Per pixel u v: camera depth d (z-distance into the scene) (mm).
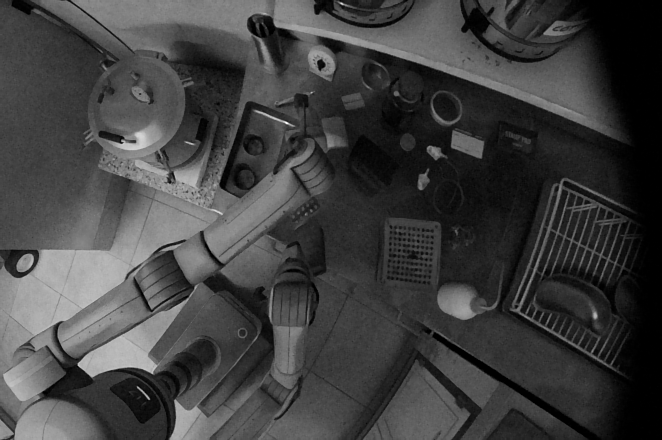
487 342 226
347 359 997
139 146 924
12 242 1511
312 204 598
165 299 588
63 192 1597
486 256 236
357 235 509
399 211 414
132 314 656
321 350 1109
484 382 263
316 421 1080
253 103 654
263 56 587
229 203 778
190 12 724
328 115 527
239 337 1262
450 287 292
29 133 1339
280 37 575
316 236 517
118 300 673
